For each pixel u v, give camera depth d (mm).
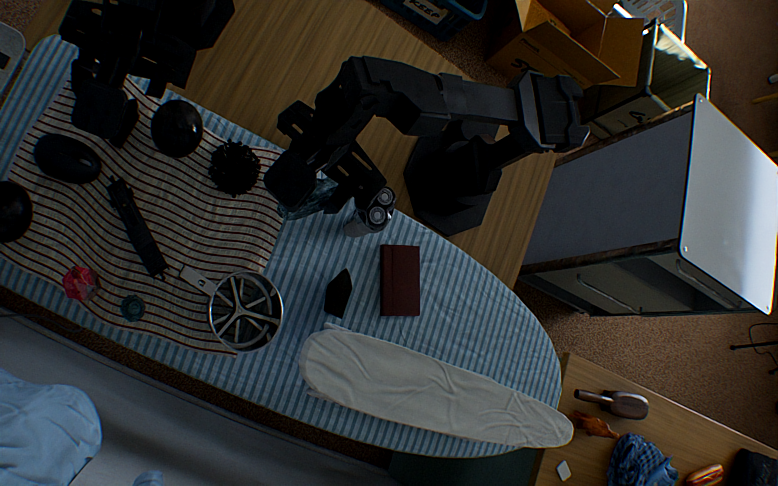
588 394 1034
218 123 812
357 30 1106
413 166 1105
